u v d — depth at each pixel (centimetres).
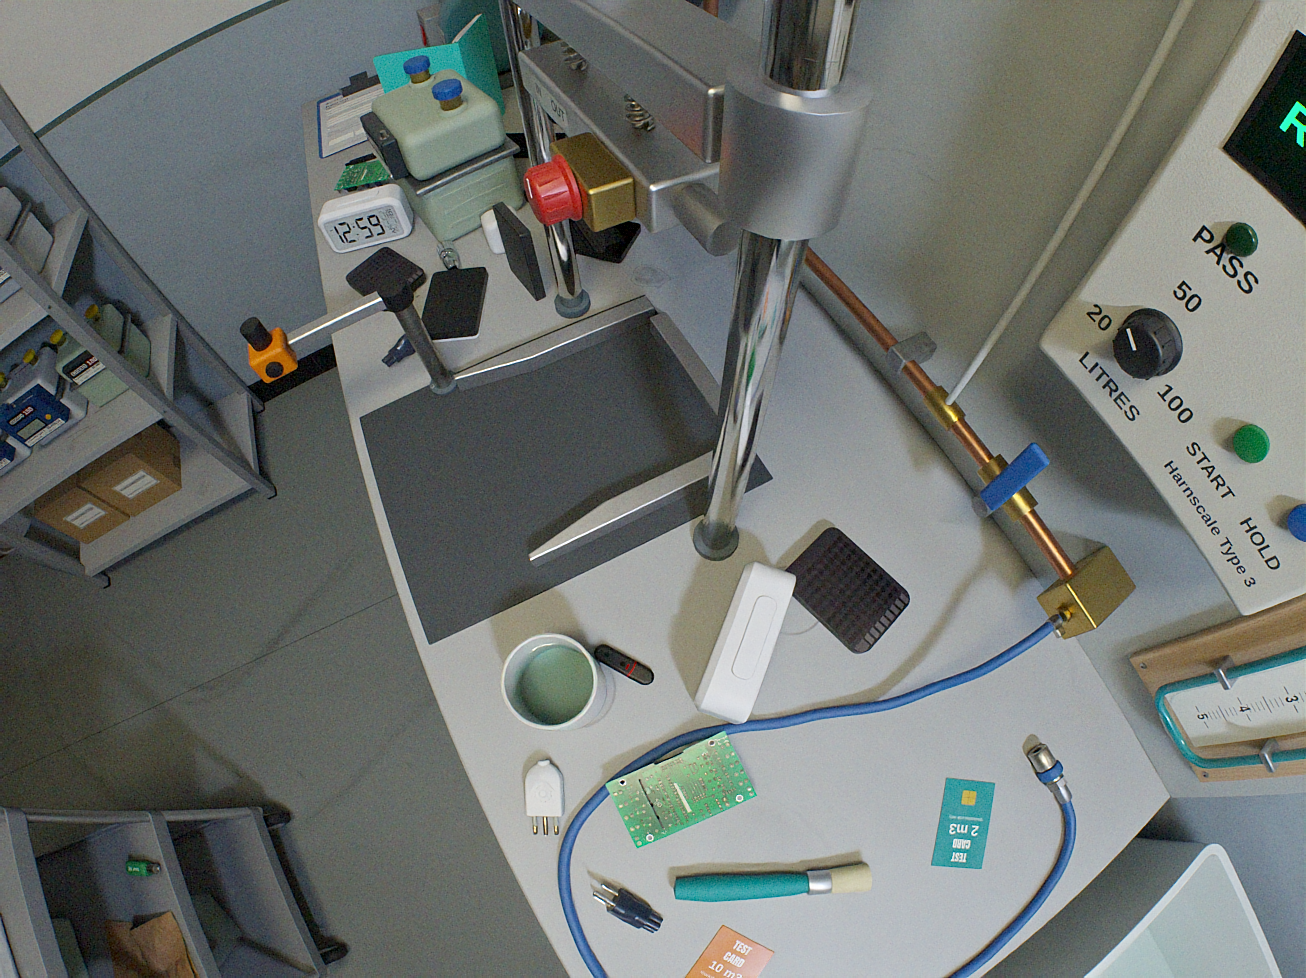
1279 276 17.8
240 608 141.8
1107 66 25.9
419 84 69.0
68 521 125.9
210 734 123.9
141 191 100.7
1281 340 18.8
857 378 66.9
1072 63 28.0
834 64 15.3
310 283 152.2
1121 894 41.1
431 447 62.6
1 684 122.0
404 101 67.5
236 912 90.7
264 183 120.1
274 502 157.9
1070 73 28.6
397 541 57.3
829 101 16.2
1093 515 44.2
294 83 104.5
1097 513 43.7
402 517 58.6
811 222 19.9
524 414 64.5
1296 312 17.6
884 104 45.6
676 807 44.1
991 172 39.3
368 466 62.0
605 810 45.7
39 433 99.6
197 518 155.0
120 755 117.6
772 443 62.8
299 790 119.2
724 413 34.9
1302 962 27.8
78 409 107.8
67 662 129.1
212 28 83.1
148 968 58.7
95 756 116.1
